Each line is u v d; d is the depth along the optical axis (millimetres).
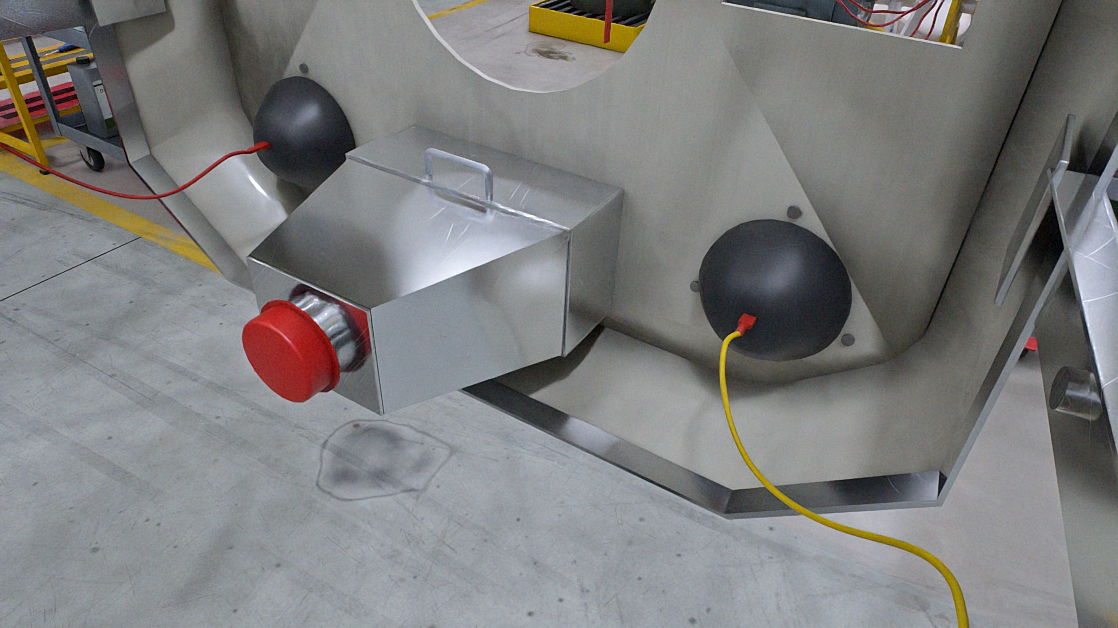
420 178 603
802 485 537
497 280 530
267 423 1730
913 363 543
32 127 2561
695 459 605
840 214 525
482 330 546
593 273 614
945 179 478
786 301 523
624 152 593
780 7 2004
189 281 2169
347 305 475
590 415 641
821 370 596
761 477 444
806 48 483
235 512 1527
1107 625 225
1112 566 232
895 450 517
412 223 552
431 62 651
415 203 576
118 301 2077
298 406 1779
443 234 542
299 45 726
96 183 2616
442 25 4309
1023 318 388
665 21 523
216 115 819
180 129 802
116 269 2201
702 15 508
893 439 526
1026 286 413
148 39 742
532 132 631
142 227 2395
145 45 742
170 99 782
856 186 510
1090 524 254
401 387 520
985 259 477
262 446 1673
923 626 1389
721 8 499
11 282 2127
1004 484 1679
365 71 697
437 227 549
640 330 675
